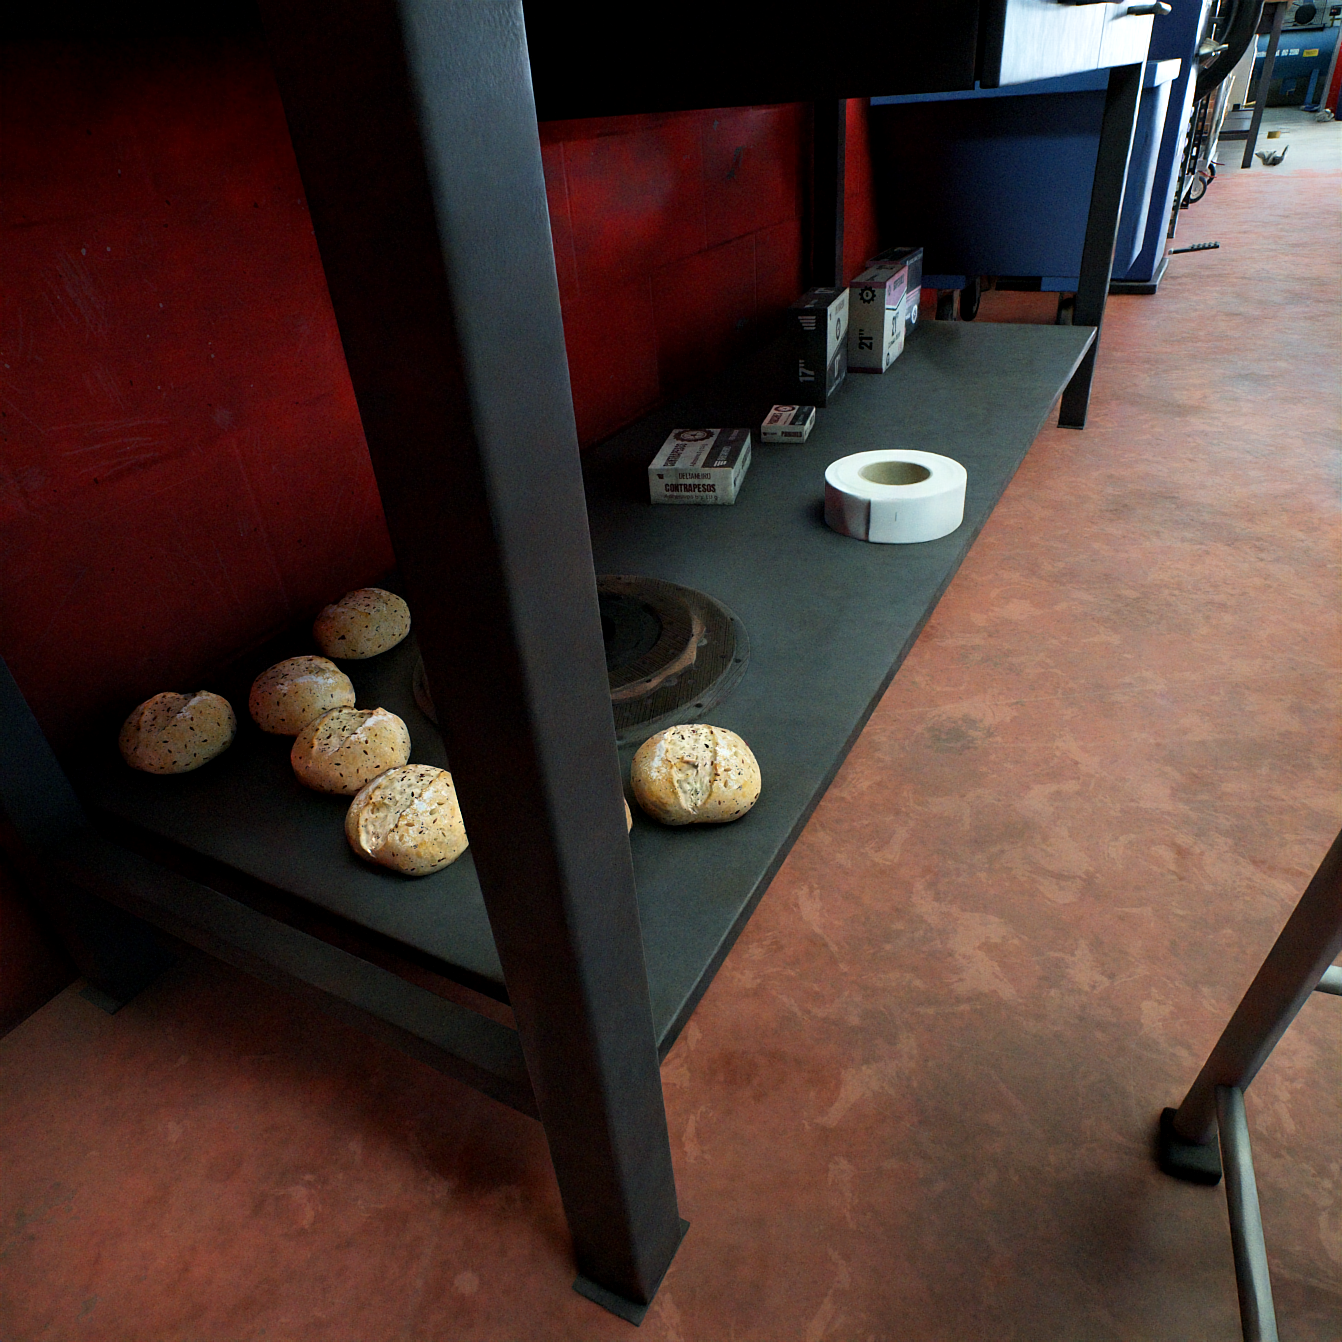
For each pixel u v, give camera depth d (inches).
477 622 12.42
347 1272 23.86
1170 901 32.25
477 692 13.19
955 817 36.74
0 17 23.19
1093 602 50.16
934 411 54.89
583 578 13.28
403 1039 22.05
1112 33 46.24
